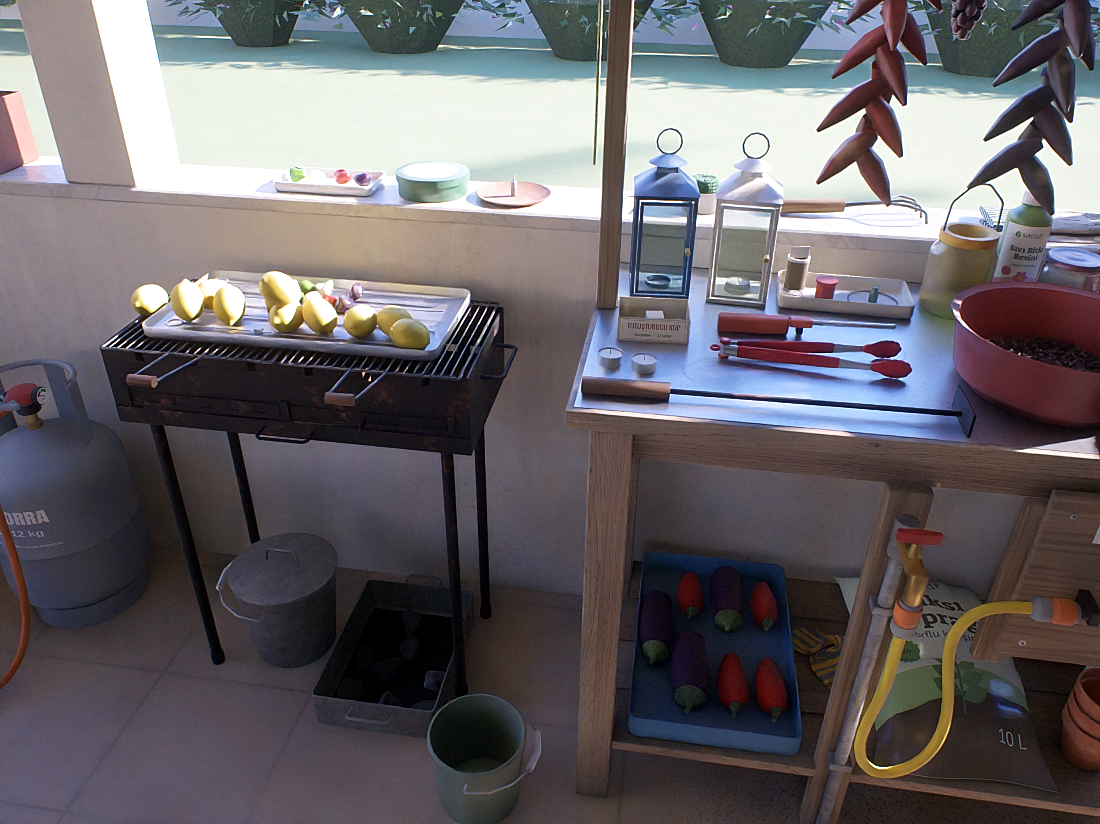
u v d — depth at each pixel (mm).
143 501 2120
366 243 1675
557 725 1736
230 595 2042
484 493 1809
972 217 1604
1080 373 1053
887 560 1226
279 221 1680
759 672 1598
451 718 1588
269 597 1730
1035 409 1108
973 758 1453
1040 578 1183
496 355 1592
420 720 1674
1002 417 1143
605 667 1423
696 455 1207
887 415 1143
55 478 1749
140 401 1502
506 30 10005
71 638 1919
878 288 1495
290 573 1776
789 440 1117
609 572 1317
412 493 1976
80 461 1789
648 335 1313
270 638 1792
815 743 1518
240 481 1891
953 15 1262
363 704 1676
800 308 1423
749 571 1865
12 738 1693
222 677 1830
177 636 1928
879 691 1208
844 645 1342
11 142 1772
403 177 1626
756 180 1361
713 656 1682
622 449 1199
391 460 1937
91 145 1659
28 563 1807
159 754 1666
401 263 1686
